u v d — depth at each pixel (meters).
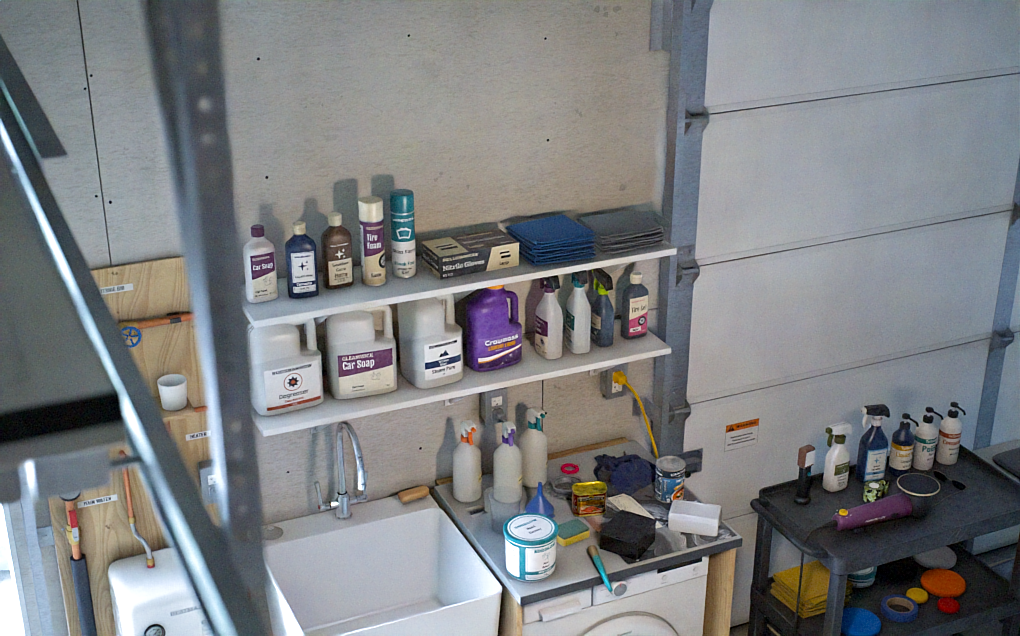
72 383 1.139
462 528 4.136
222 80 0.961
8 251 1.487
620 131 4.148
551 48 3.948
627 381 4.522
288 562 4.093
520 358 4.118
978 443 5.266
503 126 3.979
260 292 3.703
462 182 3.994
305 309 3.678
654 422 4.550
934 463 4.570
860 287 4.716
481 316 3.986
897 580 4.577
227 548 1.082
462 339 4.197
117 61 3.464
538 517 3.909
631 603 4.079
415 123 3.862
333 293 3.774
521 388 4.357
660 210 4.317
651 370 4.546
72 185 3.535
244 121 3.658
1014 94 4.671
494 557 3.968
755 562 4.472
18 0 3.314
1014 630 4.514
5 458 1.085
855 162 4.499
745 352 4.614
